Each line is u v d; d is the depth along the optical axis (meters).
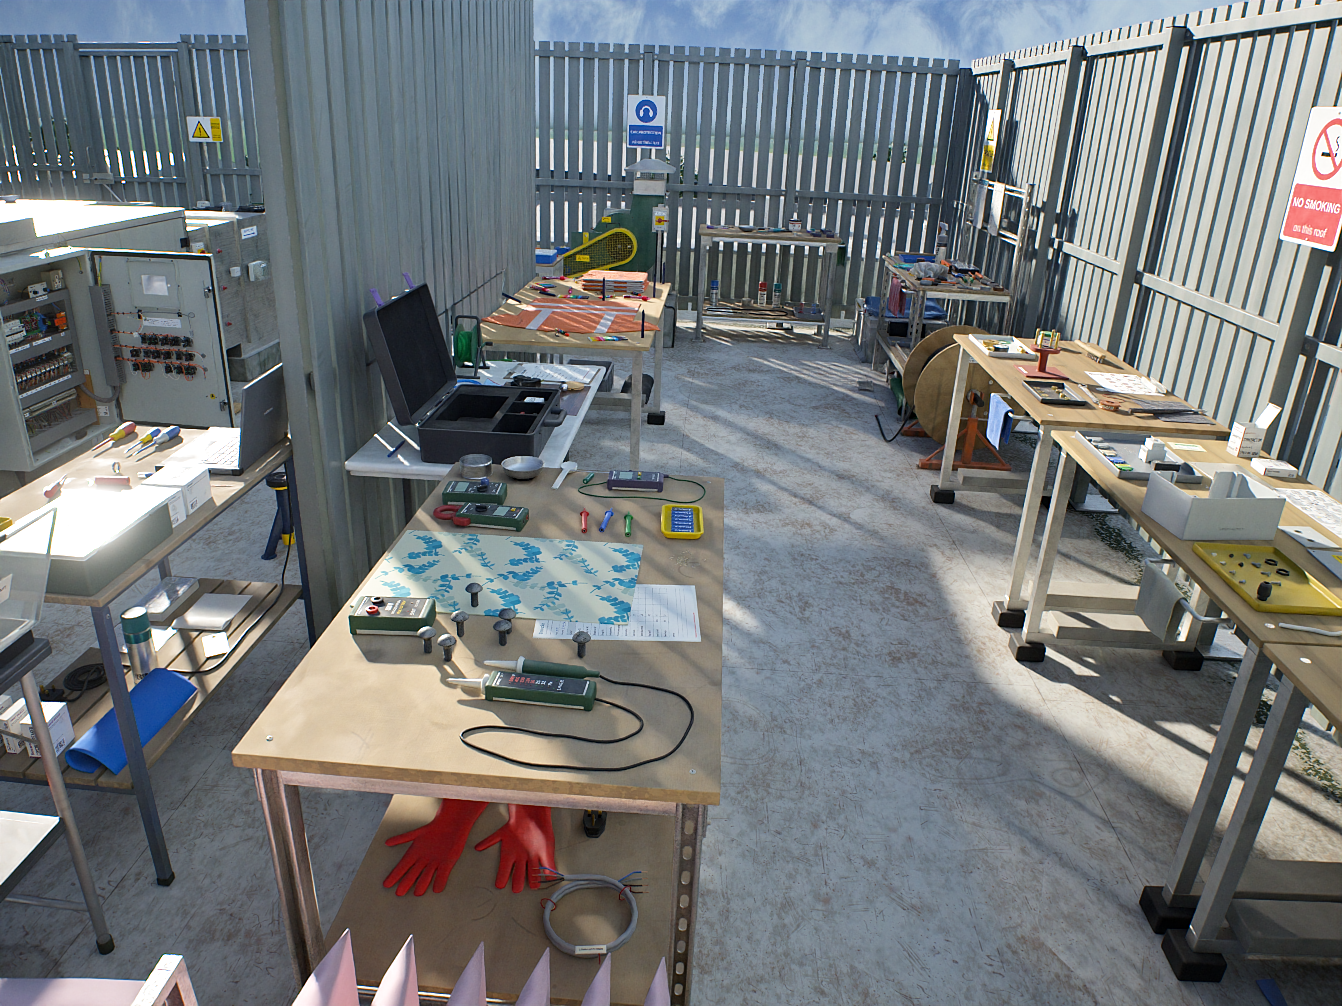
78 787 1.990
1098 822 2.417
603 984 1.255
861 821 2.396
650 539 2.016
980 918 2.107
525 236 4.899
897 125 7.323
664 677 1.527
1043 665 3.130
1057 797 2.505
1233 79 3.341
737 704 2.859
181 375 4.031
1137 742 2.745
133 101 7.546
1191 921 2.045
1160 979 1.956
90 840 2.201
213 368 3.985
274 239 2.311
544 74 7.333
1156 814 2.450
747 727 2.752
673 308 7.020
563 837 1.890
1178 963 1.950
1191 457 2.747
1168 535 2.198
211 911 2.028
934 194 7.508
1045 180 5.346
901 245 7.681
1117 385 3.500
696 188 7.577
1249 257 3.200
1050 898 2.168
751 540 3.967
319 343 2.416
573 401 3.200
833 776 2.559
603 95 7.369
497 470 2.358
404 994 1.217
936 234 7.631
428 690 1.464
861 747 2.683
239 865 2.159
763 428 5.390
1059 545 4.044
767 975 1.946
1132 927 2.090
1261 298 3.116
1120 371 3.713
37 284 3.729
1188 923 2.048
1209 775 1.946
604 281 4.552
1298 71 2.939
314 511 2.601
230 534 3.809
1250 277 3.198
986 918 2.107
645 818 1.952
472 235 3.849
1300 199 2.769
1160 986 1.939
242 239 5.723
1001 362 3.757
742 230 7.204
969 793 2.511
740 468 4.766
